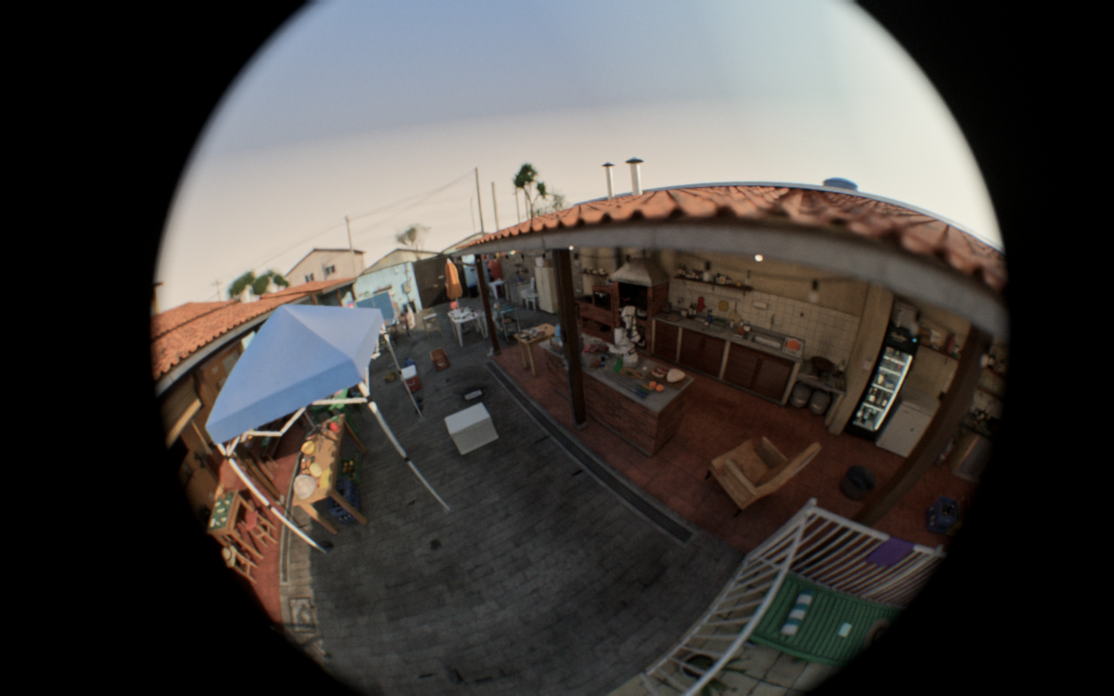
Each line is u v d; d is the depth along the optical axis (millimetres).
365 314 2252
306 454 1469
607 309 5408
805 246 500
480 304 10402
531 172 9132
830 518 632
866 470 1158
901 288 257
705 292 4085
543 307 8252
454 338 6803
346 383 1177
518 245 1925
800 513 818
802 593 482
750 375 3227
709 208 970
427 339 6935
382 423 1417
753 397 3256
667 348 4463
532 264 8850
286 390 819
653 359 4793
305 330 1153
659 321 4451
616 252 5291
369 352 1656
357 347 1386
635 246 1039
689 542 1538
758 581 923
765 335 3323
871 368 1524
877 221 335
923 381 960
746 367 3262
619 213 1192
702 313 4254
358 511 1473
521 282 9432
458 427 2741
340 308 1990
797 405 2725
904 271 236
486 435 2976
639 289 5178
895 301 1237
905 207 777
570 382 2924
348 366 1177
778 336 3160
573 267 6966
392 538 1451
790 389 2706
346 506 1328
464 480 2397
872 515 422
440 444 2939
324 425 2035
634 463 2574
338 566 800
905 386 1228
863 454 1483
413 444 2881
